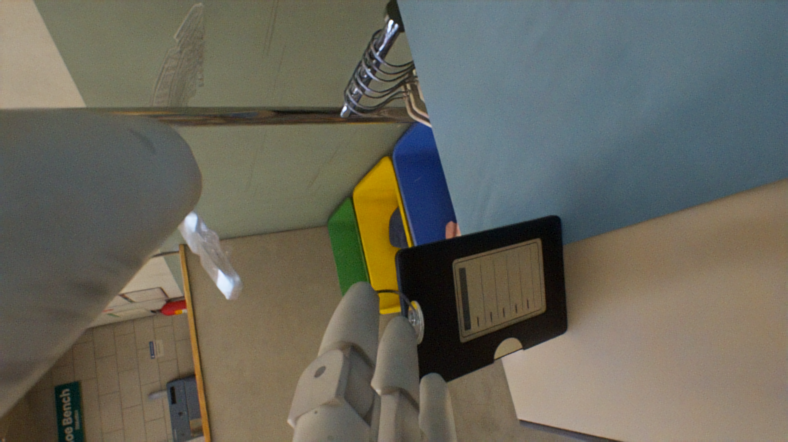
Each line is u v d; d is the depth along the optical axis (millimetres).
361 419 77
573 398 185
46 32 652
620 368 161
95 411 4424
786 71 105
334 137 1289
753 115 112
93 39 689
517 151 195
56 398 4317
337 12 765
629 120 144
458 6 221
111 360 4607
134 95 859
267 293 2193
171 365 4826
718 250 126
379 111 606
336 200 1974
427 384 126
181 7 669
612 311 162
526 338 171
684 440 142
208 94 917
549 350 194
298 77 936
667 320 142
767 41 108
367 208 1798
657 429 150
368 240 1763
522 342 171
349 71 960
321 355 90
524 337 171
